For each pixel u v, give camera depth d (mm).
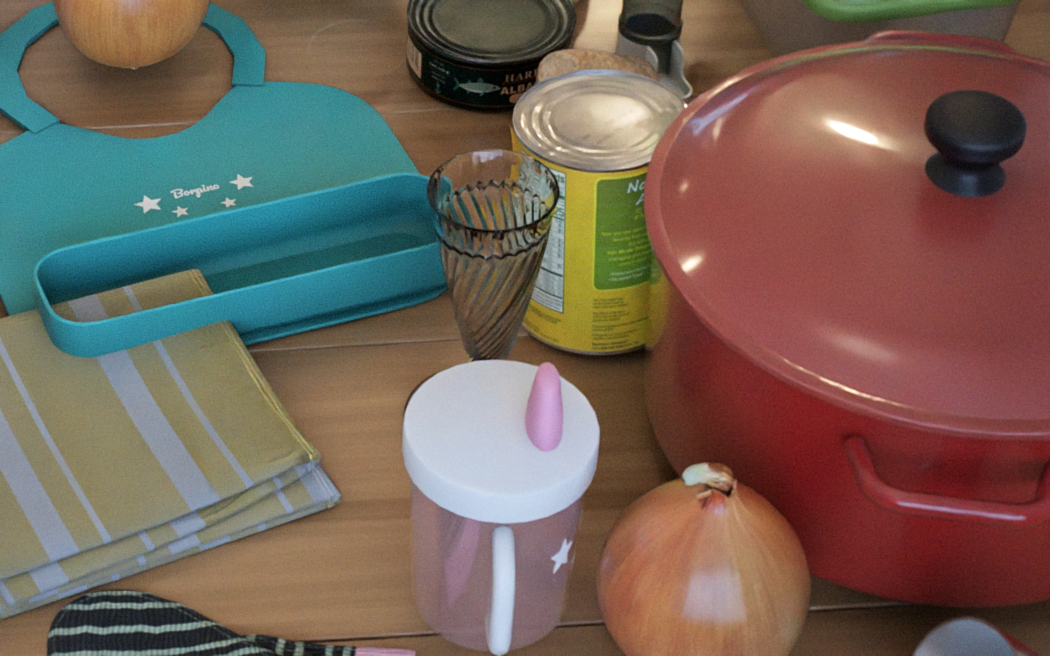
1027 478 940
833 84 1056
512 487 929
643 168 1062
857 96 1047
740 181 1008
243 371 1094
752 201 998
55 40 1313
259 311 1120
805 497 979
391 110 1265
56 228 1188
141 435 1067
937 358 932
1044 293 952
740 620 920
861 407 928
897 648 994
